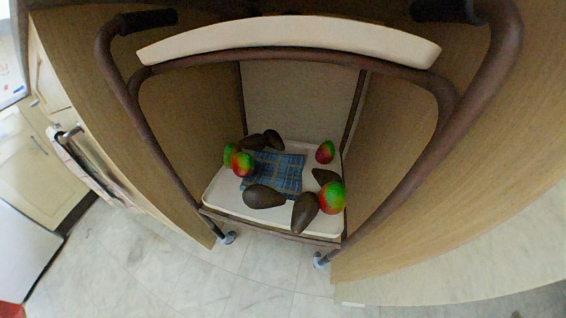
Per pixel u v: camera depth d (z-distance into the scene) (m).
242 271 0.525
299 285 0.488
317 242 0.312
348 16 0.331
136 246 0.528
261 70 0.566
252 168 0.385
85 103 0.121
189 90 0.345
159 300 0.379
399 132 0.270
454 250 0.110
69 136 0.121
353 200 0.501
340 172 0.448
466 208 0.097
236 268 0.532
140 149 0.243
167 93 0.280
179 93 0.315
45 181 0.317
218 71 0.441
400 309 0.362
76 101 0.107
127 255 0.482
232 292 0.457
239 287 0.475
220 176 0.449
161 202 0.315
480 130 0.088
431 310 0.320
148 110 0.243
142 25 0.123
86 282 0.313
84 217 0.562
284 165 0.489
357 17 0.325
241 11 0.118
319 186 0.429
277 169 0.475
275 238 0.644
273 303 0.435
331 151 0.440
